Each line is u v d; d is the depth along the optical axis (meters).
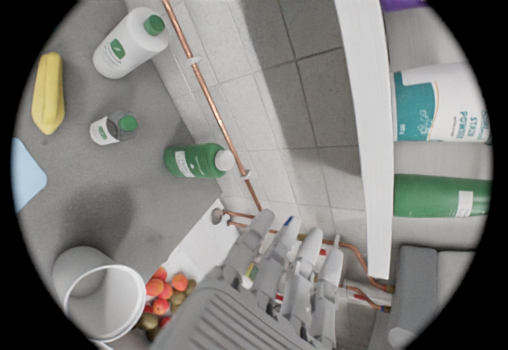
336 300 0.121
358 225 0.575
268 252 0.127
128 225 0.507
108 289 0.419
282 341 0.060
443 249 0.484
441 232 0.460
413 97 0.211
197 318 0.055
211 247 0.872
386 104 0.161
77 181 0.416
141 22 0.340
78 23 0.394
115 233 0.479
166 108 0.600
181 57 0.517
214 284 0.077
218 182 0.784
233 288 0.081
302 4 0.330
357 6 0.131
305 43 0.368
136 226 0.524
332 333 0.097
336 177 0.515
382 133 0.176
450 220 0.430
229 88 0.507
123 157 0.500
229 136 0.576
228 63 0.467
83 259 0.343
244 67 0.455
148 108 0.554
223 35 0.431
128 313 0.357
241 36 0.415
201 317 0.050
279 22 0.365
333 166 0.500
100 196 0.455
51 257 0.361
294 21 0.353
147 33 0.351
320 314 0.107
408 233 0.513
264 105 0.489
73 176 0.409
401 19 0.279
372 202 0.224
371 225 0.245
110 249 0.467
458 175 0.368
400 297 0.417
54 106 0.319
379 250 0.263
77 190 0.415
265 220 0.139
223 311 0.057
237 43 0.428
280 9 0.351
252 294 0.093
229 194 0.798
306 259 0.136
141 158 0.539
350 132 0.429
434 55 0.284
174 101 0.629
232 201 0.817
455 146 0.343
